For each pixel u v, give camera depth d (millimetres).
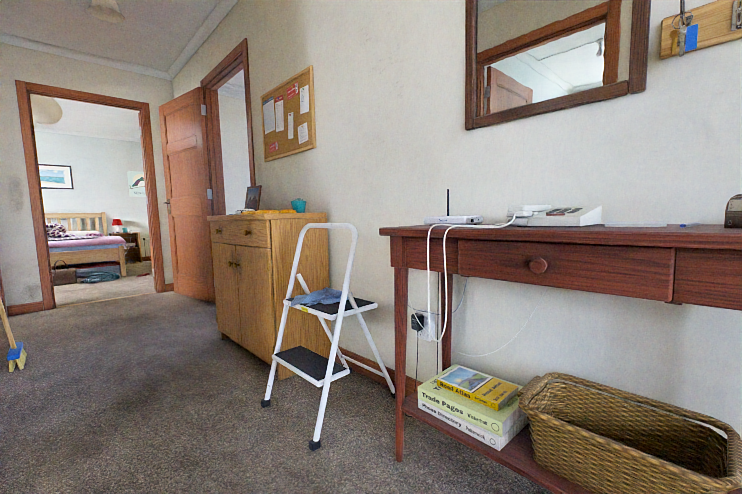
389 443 1210
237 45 2458
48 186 5835
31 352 2147
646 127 845
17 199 3017
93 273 4642
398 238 1027
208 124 3094
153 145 3697
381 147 1517
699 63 768
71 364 1950
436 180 1317
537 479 783
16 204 3015
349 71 1628
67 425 1365
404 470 1080
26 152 3027
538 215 851
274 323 1665
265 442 1232
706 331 798
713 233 518
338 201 1779
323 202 1878
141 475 1087
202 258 3296
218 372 1802
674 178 815
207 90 3071
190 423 1358
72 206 6072
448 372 1116
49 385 1705
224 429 1314
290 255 1691
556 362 1051
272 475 1073
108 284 4398
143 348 2167
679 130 802
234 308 2002
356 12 1557
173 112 3349
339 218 1786
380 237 1573
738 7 690
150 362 1950
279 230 1642
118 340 2323
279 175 2210
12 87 2957
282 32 2031
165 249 3834
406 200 1437
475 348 1256
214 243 2157
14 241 3019
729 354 774
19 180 3019
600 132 916
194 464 1130
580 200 964
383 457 1141
